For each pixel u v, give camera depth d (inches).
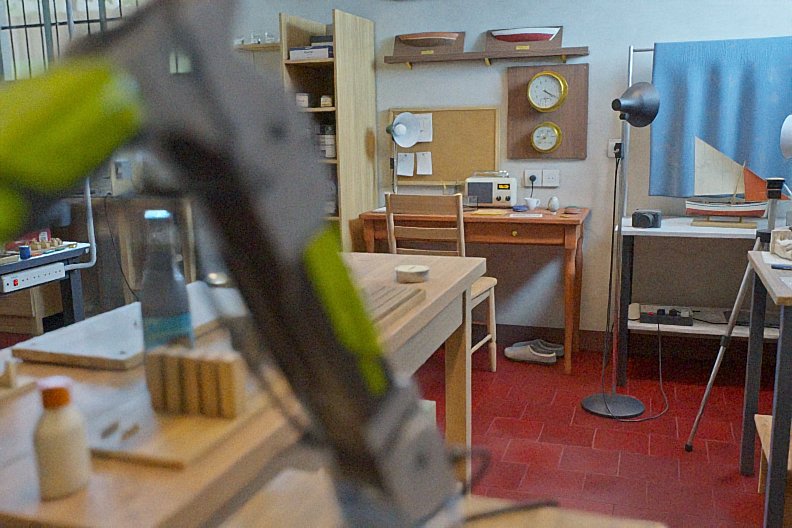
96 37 13.98
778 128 131.19
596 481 99.17
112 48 12.98
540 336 157.99
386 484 20.12
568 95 146.25
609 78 144.04
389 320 55.15
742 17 134.81
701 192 131.09
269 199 15.21
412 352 63.49
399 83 157.72
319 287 16.54
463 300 79.44
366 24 152.91
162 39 12.54
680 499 94.09
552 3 144.86
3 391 42.04
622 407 122.12
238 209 15.82
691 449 107.49
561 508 92.46
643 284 149.16
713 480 98.84
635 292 149.96
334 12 138.19
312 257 16.16
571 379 138.13
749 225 126.15
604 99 145.05
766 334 126.12
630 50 136.74
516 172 153.22
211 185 14.86
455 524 21.60
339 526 21.91
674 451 107.62
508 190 149.38
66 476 30.53
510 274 157.63
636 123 116.99
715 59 131.70
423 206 123.30
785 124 119.93
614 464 103.93
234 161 14.06
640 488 97.07
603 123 145.93
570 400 127.84
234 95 13.94
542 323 157.36
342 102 143.21
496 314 160.27
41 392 30.12
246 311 18.06
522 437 113.33
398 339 54.84
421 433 20.54
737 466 102.65
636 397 128.65
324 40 152.29
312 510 28.63
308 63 144.40
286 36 143.88
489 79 151.48
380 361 18.72
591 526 27.14
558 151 148.86
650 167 138.36
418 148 158.12
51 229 14.24
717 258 143.77
